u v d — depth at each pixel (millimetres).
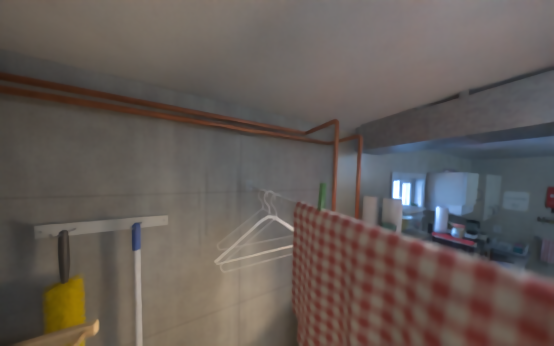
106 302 579
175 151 654
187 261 699
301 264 339
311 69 497
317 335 283
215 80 568
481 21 333
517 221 2295
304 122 962
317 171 1036
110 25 364
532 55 420
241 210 804
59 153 505
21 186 474
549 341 94
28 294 492
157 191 633
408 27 351
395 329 176
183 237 686
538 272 2152
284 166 912
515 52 412
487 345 113
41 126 485
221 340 793
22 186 474
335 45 404
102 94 511
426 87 579
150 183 621
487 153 1967
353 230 221
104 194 560
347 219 237
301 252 341
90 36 395
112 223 564
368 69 490
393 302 178
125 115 575
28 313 494
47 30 381
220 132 734
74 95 513
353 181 1223
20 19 354
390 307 181
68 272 486
